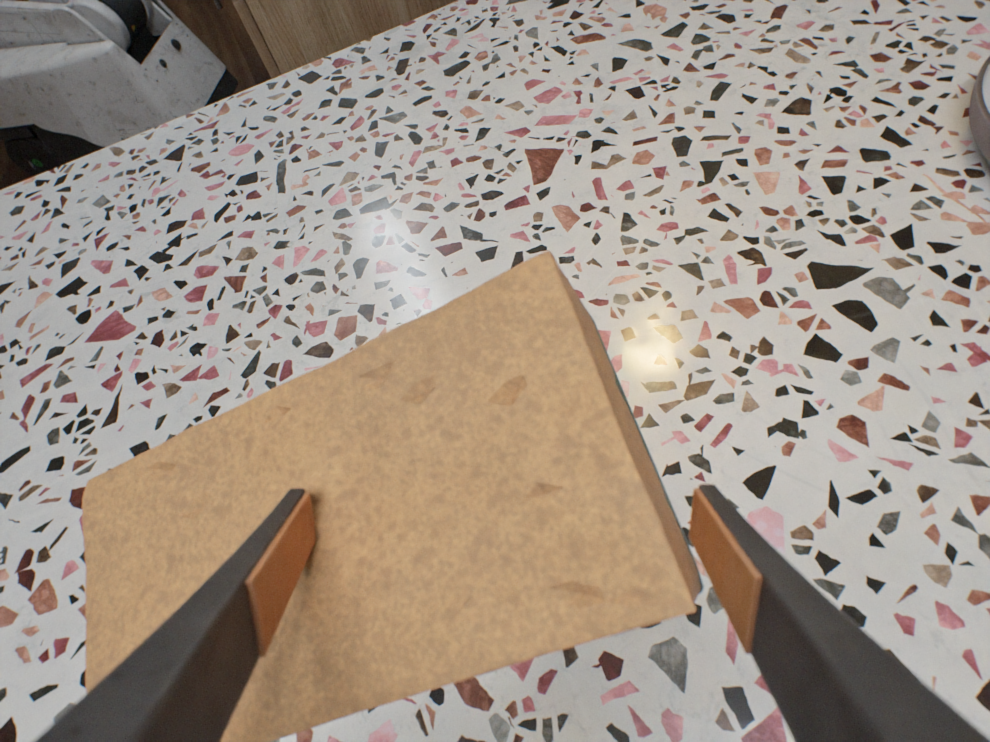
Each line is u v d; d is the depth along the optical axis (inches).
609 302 19.17
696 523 5.02
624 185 21.89
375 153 25.41
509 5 30.00
